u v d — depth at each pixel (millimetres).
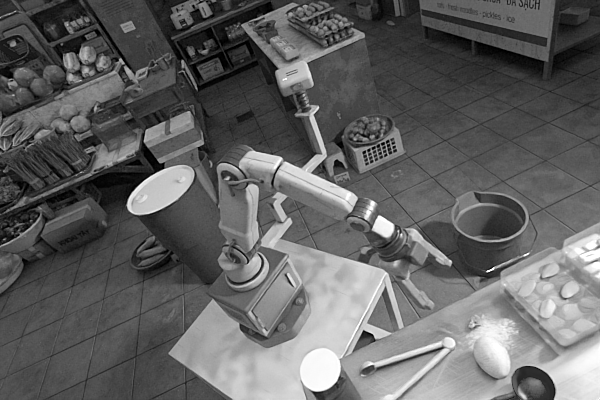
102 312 2381
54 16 4638
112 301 2433
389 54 4141
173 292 2318
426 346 741
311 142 2825
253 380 993
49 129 3498
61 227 2926
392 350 774
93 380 1992
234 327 1145
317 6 2690
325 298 1121
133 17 4516
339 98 2688
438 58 3673
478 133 2572
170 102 3276
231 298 955
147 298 2350
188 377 1825
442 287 1765
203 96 5062
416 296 656
